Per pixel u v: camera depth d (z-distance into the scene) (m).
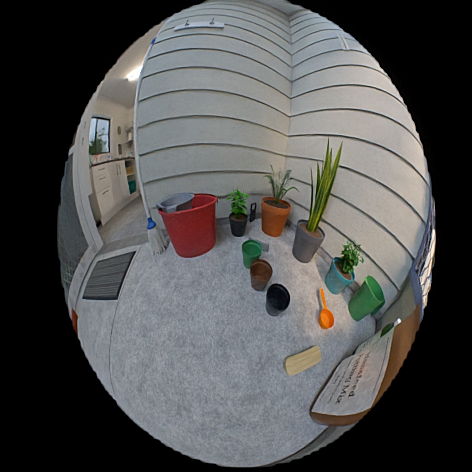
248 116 0.560
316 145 0.527
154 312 0.284
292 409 0.095
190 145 0.516
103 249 0.377
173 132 0.424
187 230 0.469
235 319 0.345
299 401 0.111
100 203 0.534
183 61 0.190
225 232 0.798
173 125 0.405
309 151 0.591
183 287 0.412
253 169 0.771
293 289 0.455
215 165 0.643
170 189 0.573
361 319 0.253
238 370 0.210
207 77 0.327
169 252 0.565
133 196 1.572
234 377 0.192
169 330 0.257
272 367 0.217
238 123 0.568
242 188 0.810
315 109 0.424
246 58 0.310
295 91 0.493
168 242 0.636
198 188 0.663
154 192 0.521
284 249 0.692
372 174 0.241
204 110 0.440
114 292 0.233
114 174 0.801
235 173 0.736
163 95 0.272
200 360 0.214
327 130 0.413
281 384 0.170
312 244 0.500
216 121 0.509
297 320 0.339
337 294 0.398
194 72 0.275
